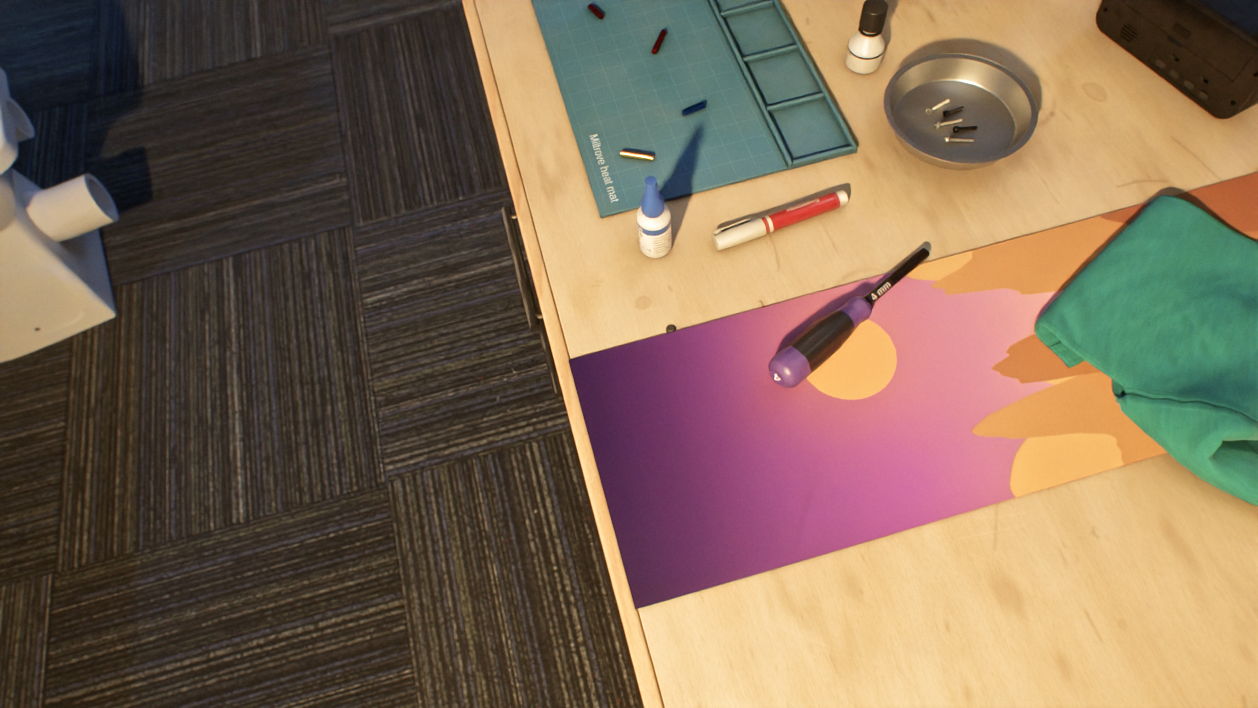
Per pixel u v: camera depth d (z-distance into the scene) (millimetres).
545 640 1343
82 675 1368
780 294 624
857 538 531
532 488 1468
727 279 634
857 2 767
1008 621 502
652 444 572
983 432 559
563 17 780
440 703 1308
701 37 754
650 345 609
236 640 1377
